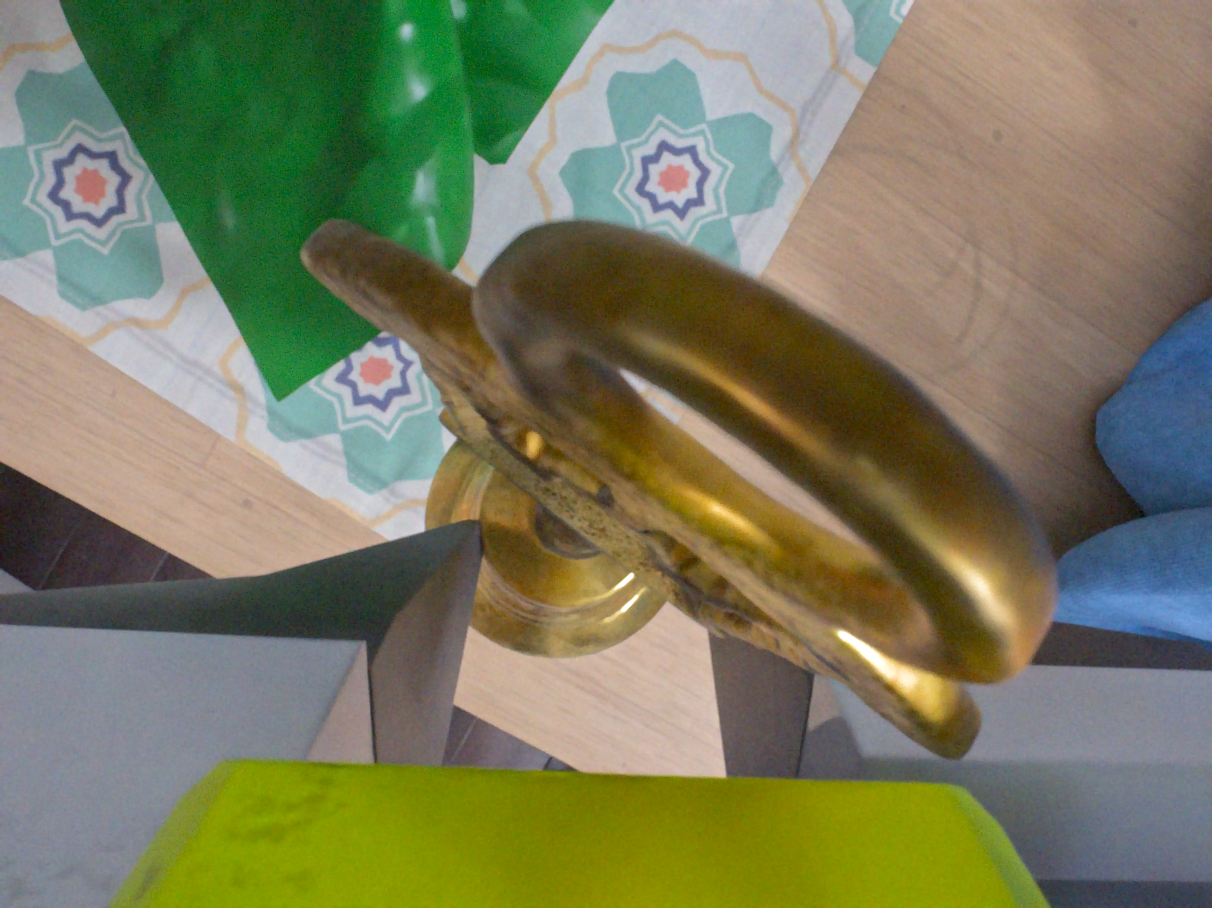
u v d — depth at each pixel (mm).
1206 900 51
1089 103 232
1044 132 231
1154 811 51
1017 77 229
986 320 231
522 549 117
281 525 209
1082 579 203
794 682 65
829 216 224
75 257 200
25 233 198
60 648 56
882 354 227
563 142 214
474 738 1160
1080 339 235
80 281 200
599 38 214
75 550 1085
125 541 1093
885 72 225
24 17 196
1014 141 230
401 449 211
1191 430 199
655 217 217
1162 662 65
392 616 67
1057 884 52
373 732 62
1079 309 234
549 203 214
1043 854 52
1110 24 232
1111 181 234
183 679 53
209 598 70
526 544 117
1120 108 234
